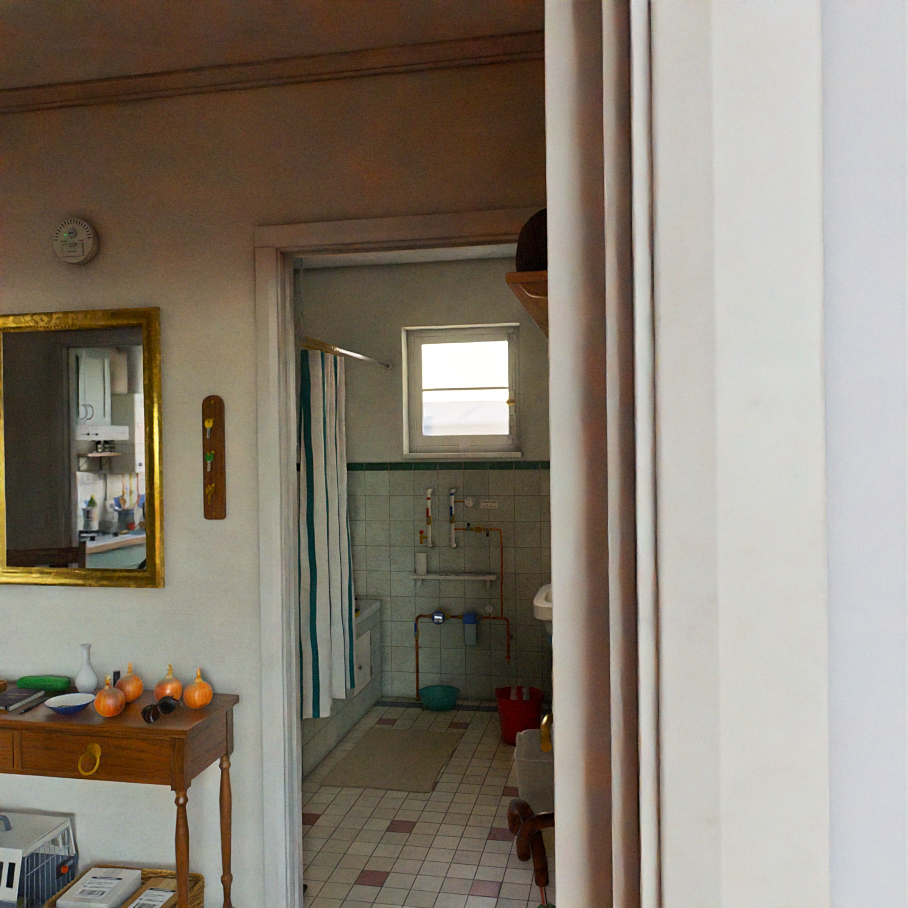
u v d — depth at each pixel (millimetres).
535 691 4338
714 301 323
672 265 330
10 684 2545
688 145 326
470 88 2277
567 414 458
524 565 4865
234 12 2072
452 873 2955
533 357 4850
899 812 327
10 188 2560
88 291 2512
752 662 321
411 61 2296
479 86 2272
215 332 2432
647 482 343
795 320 317
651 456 343
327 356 3852
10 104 2544
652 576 343
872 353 327
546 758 3668
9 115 2558
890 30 324
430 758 4023
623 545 381
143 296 2476
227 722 2372
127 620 2498
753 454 321
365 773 3851
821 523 316
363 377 5053
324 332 5098
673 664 332
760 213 319
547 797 3337
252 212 2406
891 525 326
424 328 5053
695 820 329
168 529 2469
